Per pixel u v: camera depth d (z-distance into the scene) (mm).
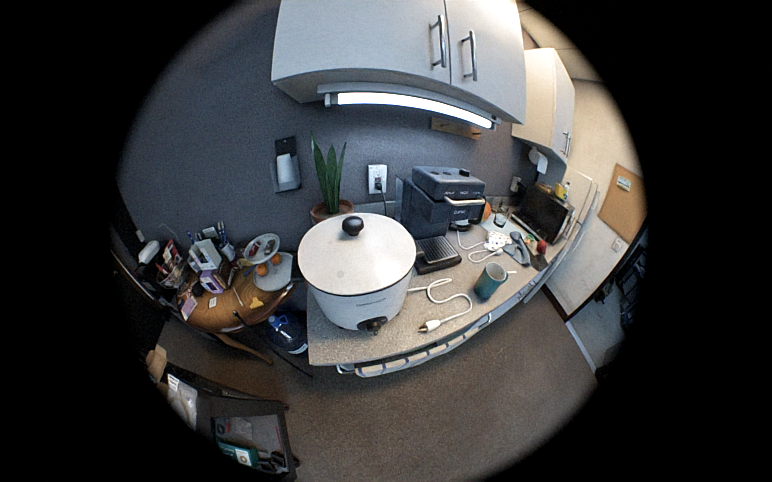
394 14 99
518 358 662
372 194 716
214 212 512
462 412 451
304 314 1161
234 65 173
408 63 197
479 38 125
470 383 643
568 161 651
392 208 760
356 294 233
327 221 385
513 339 837
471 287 442
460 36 133
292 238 739
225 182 468
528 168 839
